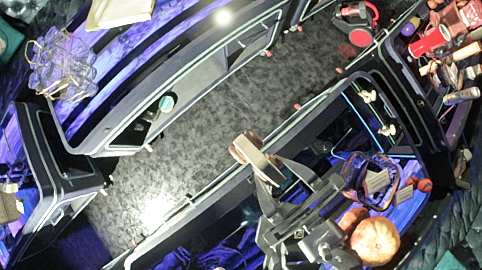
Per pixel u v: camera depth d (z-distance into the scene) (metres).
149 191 1.123
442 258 0.617
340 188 0.229
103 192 1.034
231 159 1.131
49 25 0.803
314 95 1.155
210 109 1.158
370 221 0.453
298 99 1.154
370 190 0.471
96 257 1.082
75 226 1.105
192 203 0.698
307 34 1.193
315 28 1.197
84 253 1.085
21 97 0.832
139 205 1.116
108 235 1.099
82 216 1.112
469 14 0.404
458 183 0.604
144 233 1.099
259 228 0.509
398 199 0.500
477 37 0.418
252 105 1.156
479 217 0.602
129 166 1.138
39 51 0.428
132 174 1.133
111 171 1.137
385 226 0.414
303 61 1.175
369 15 0.917
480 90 0.807
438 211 0.681
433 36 0.505
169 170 1.132
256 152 0.227
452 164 0.629
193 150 1.140
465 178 0.607
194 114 1.158
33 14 0.813
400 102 0.679
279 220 0.248
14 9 0.639
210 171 1.128
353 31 1.064
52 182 0.610
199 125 1.152
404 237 0.808
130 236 1.098
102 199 1.122
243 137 0.244
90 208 1.117
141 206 1.115
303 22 1.202
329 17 1.205
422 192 0.475
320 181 0.242
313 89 1.158
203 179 1.124
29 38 0.801
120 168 1.138
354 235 0.471
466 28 0.456
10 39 0.693
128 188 1.126
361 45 1.139
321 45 1.184
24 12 0.731
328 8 1.213
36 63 0.416
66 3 0.816
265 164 0.218
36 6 0.792
